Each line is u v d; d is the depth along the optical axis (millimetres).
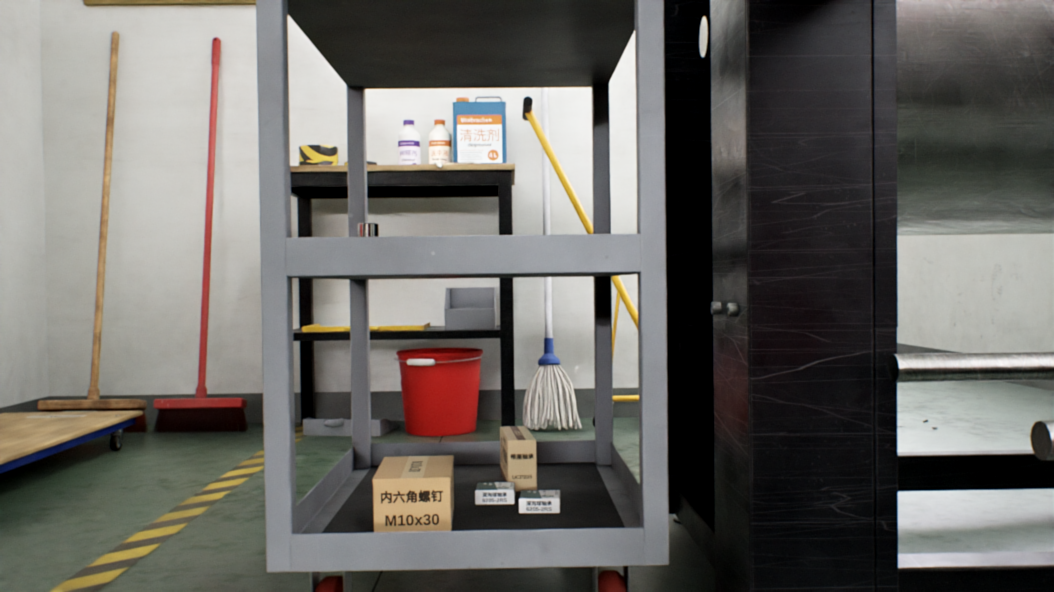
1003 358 999
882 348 1057
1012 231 1425
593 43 1404
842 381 1057
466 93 3229
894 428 1059
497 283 3244
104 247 3057
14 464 2133
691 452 1674
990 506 1919
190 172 3212
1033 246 3986
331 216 3226
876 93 1051
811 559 1060
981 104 1196
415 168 2767
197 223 3216
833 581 1061
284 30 1094
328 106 3219
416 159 3099
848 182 1053
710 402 1673
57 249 3207
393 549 1100
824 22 1048
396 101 3224
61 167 3202
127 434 3012
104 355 3218
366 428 1695
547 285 3068
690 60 1660
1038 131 1220
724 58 1150
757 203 1051
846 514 1060
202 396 2977
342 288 3232
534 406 2968
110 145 3114
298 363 3234
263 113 1086
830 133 1051
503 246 1096
